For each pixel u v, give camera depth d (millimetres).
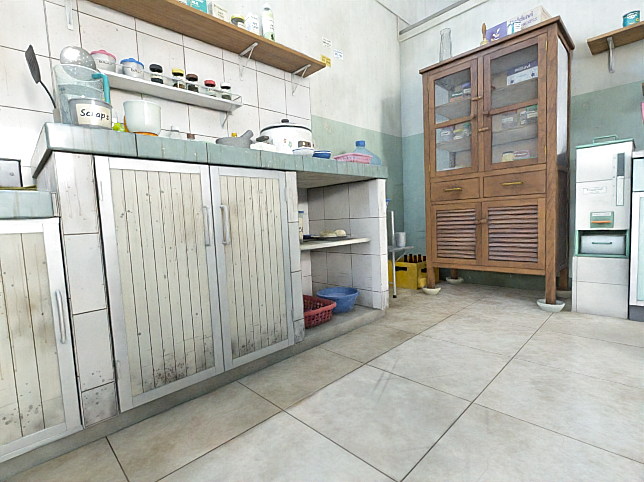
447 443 798
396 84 2779
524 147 2149
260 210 1184
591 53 1922
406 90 2786
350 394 1040
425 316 1788
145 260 919
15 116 1124
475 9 2345
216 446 828
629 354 1222
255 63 1792
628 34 1706
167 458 794
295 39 1994
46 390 779
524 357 1239
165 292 959
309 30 2072
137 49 1384
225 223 1049
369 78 2516
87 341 828
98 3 1275
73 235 803
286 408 982
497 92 1920
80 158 809
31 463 780
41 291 768
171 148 942
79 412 823
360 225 1791
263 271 1200
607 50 1871
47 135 750
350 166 1498
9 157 788
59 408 797
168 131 1479
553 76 1672
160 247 946
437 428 855
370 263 1766
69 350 805
